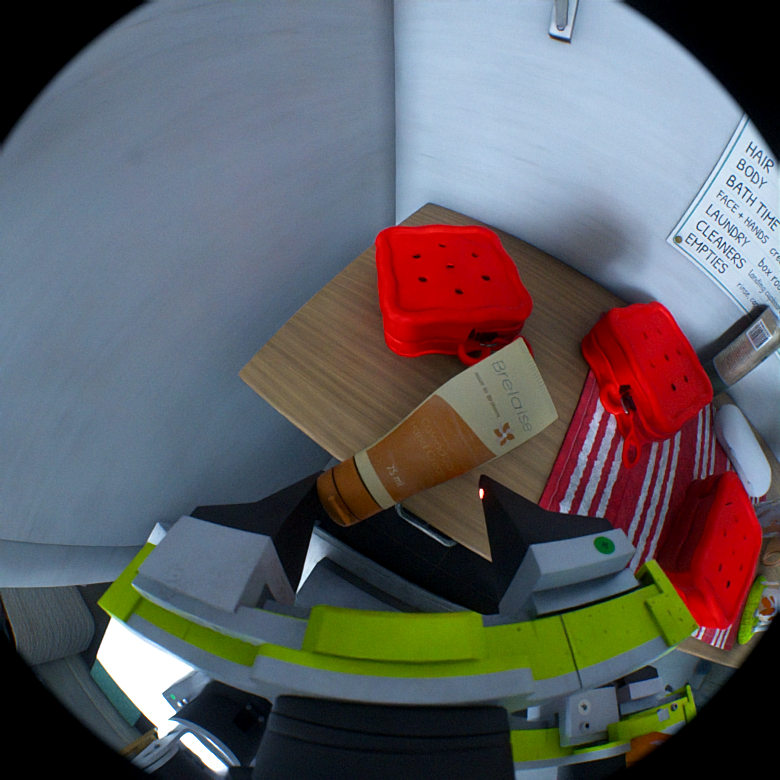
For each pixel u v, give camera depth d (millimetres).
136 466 240
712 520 113
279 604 64
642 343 188
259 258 265
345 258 396
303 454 679
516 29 104
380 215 399
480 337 222
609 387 204
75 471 162
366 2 105
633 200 185
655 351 184
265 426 460
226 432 372
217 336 275
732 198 89
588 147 175
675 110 77
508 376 121
